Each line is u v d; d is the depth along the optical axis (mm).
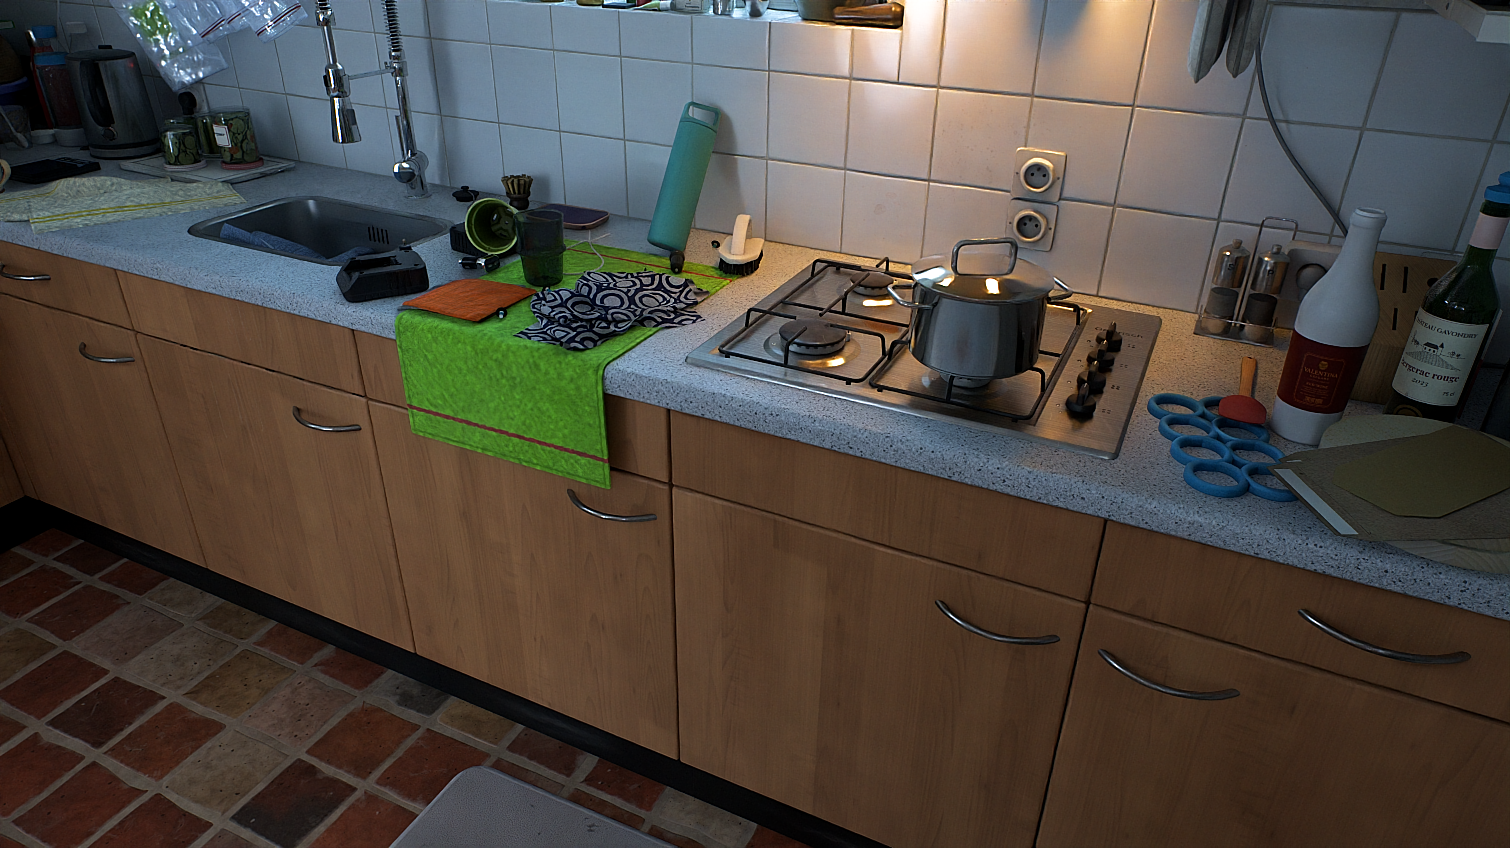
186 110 2366
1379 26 1311
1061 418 1232
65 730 1939
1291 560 1041
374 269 1558
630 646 1637
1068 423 1220
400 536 1792
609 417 1436
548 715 1913
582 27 1840
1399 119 1345
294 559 1987
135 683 2057
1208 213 1501
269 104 2288
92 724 1953
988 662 1320
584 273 1604
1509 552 969
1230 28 1223
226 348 1783
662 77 1811
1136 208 1545
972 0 1520
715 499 1416
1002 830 1440
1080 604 1221
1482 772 1083
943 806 1473
